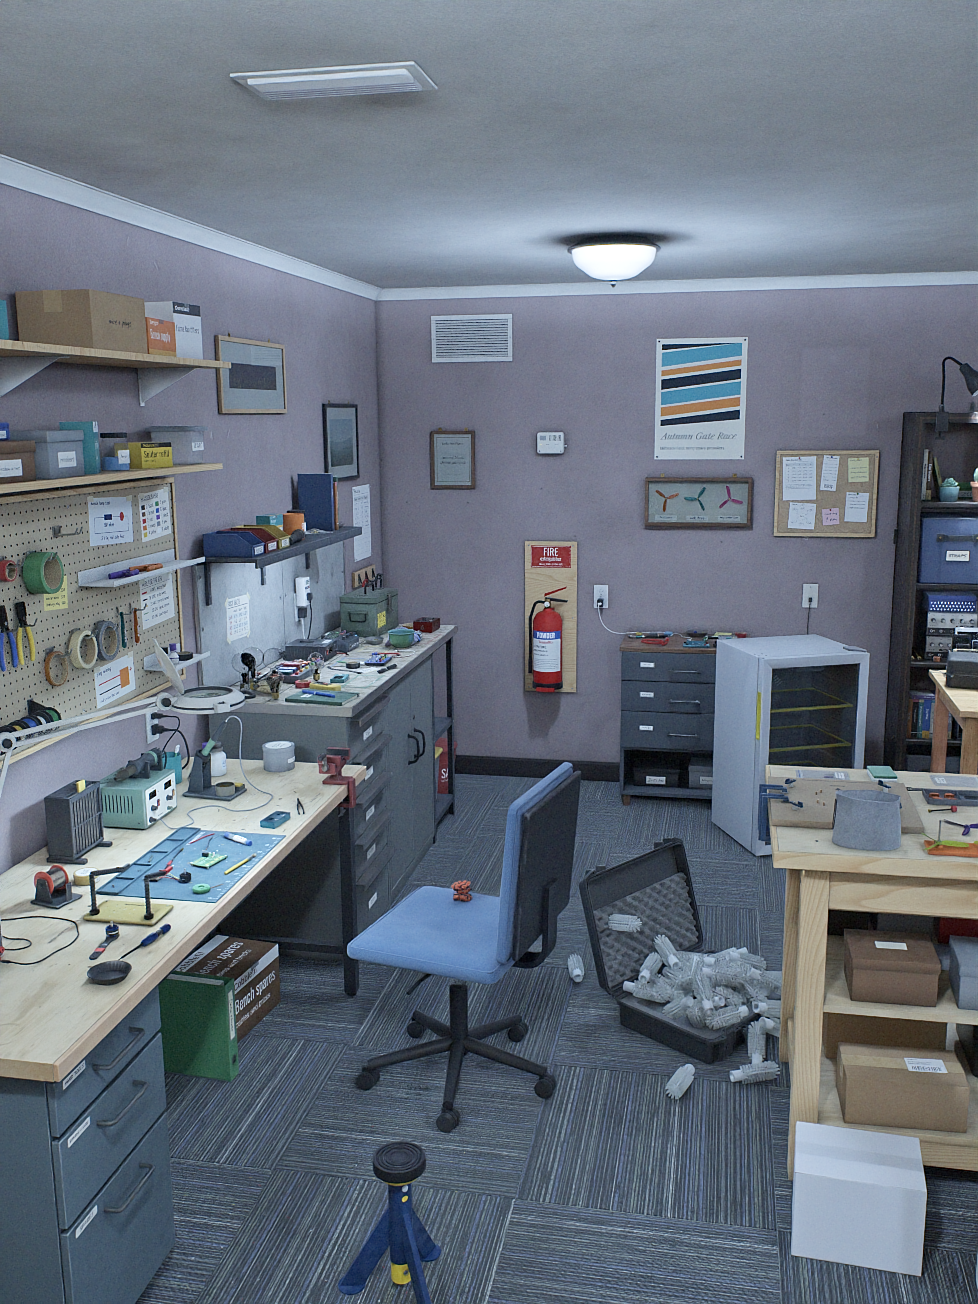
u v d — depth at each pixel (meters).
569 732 6.072
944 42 1.984
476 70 2.123
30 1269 2.186
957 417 5.025
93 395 3.286
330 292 5.185
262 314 4.445
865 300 5.405
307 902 4.083
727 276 5.384
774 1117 3.169
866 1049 2.970
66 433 2.829
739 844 5.172
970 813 2.953
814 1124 2.784
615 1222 2.764
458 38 1.941
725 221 3.829
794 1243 2.643
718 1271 2.603
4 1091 2.120
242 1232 2.741
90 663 3.198
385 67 2.079
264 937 3.894
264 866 2.954
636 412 5.699
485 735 6.163
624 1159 2.997
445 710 6.179
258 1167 2.978
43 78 2.150
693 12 1.825
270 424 4.555
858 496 5.564
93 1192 2.243
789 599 5.729
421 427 5.916
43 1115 2.113
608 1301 2.518
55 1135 2.119
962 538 5.100
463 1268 2.619
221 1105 3.246
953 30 1.922
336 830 4.009
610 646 5.944
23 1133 2.129
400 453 5.962
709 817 5.520
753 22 1.874
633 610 5.887
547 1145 3.057
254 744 4.007
